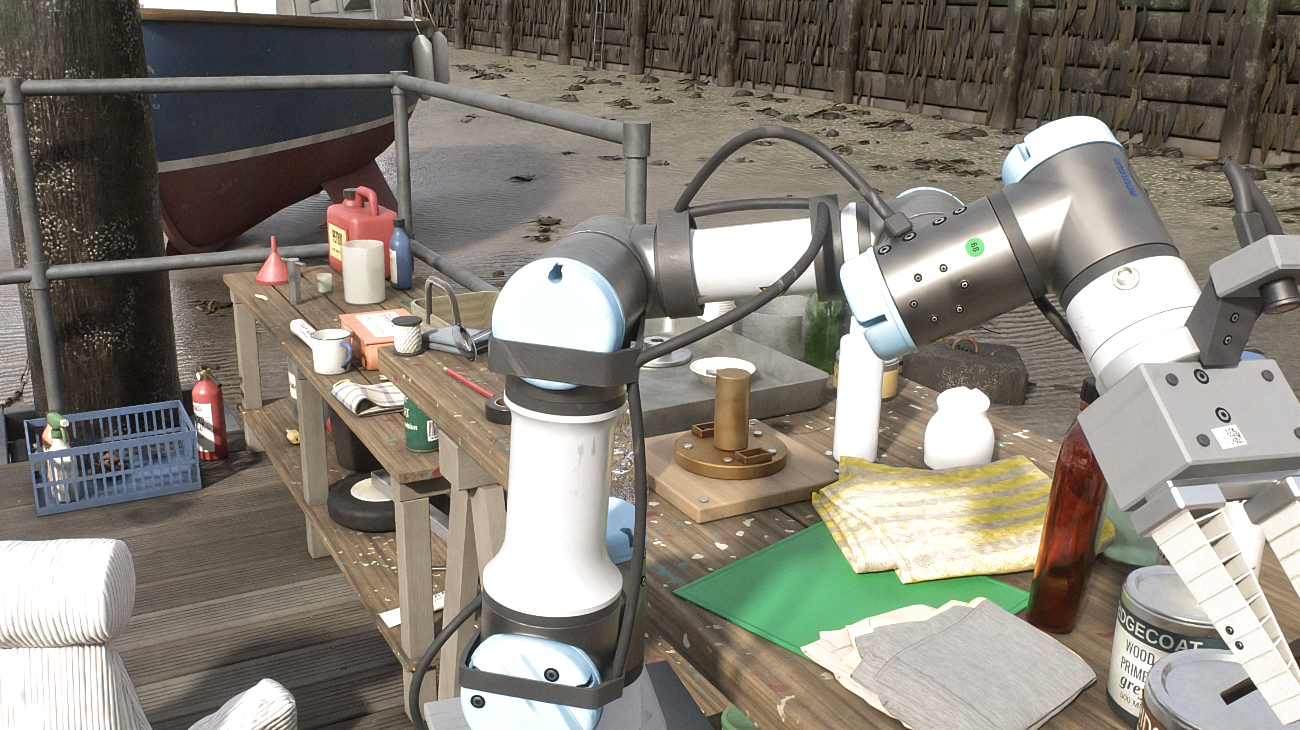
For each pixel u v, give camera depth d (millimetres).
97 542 1734
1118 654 888
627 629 739
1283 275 528
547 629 738
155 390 3655
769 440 1339
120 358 3551
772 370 1640
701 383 1625
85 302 3466
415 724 870
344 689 2340
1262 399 569
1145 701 717
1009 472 1252
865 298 650
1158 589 884
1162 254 596
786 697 912
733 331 1777
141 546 2917
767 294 681
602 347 674
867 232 744
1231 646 525
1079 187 617
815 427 1480
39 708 1724
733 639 992
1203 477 551
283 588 2728
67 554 1708
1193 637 837
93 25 3289
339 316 2748
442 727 984
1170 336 569
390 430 2236
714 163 746
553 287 668
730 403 1288
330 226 3421
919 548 1100
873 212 750
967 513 1163
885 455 1394
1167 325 574
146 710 2262
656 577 1095
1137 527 551
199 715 2249
